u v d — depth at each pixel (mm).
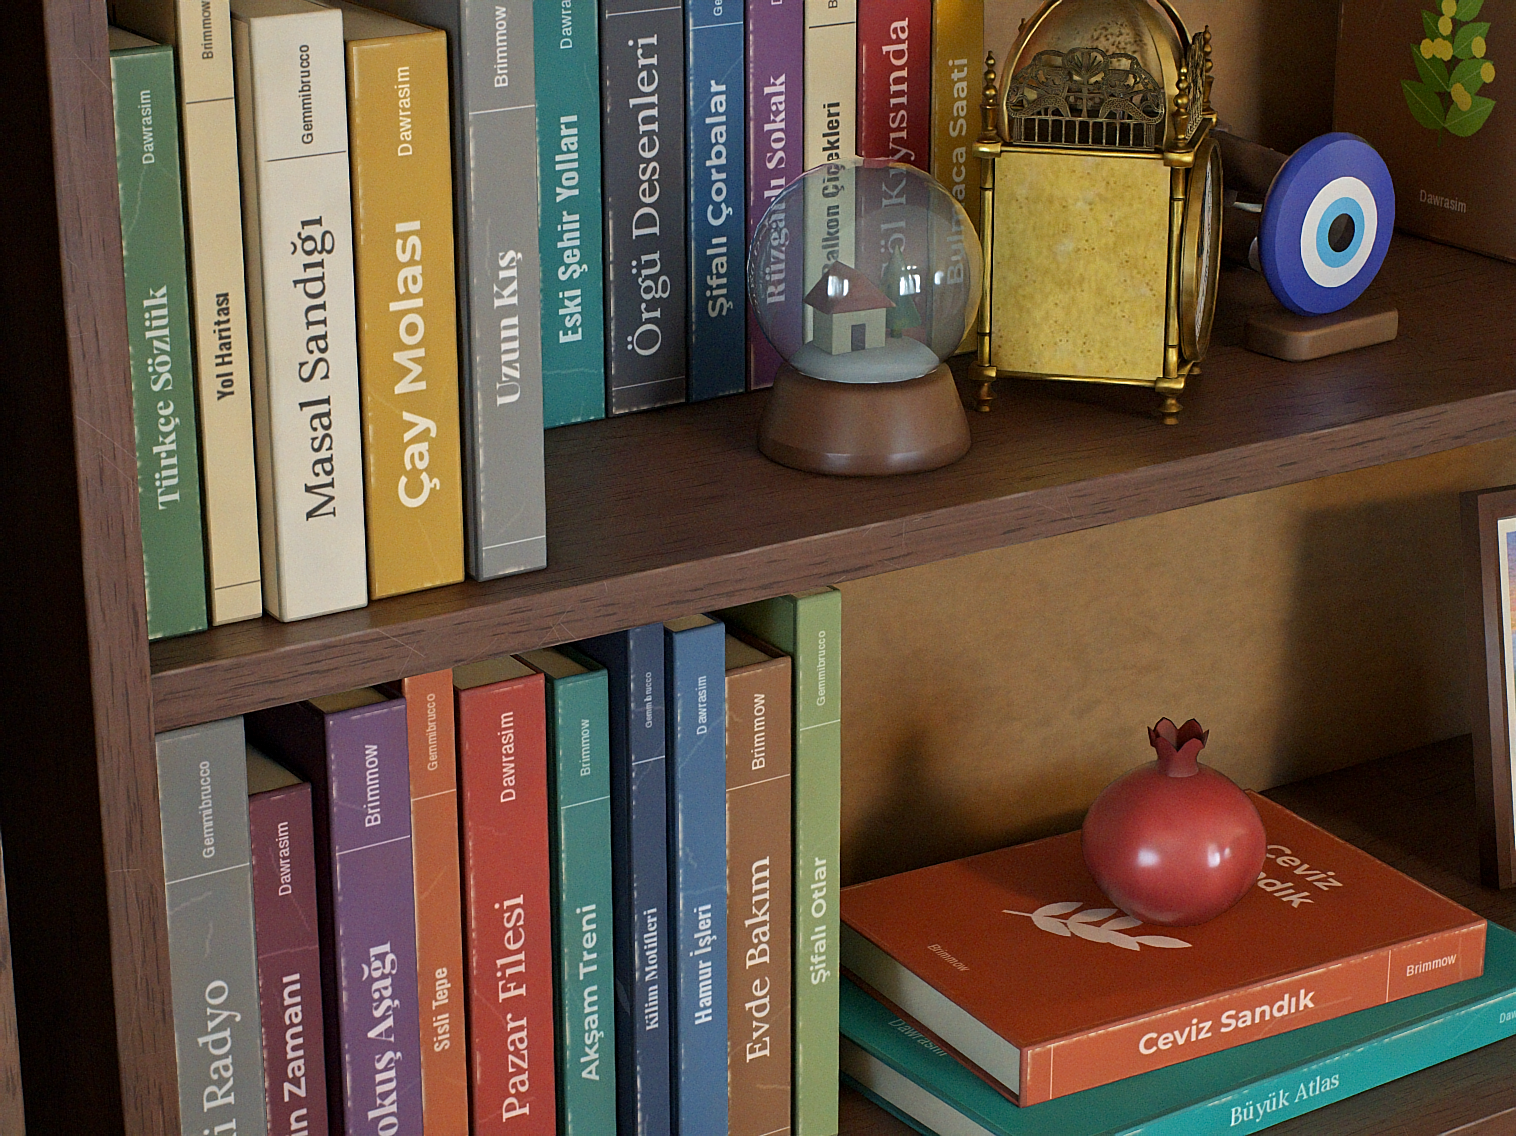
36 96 882
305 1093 1163
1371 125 1442
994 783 1531
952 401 1129
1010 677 1519
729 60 1163
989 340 1177
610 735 1197
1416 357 1252
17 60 889
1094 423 1172
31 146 892
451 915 1179
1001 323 1174
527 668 1177
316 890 1144
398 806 1143
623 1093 1239
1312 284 1252
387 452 987
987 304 1172
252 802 1119
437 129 966
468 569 1018
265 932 1136
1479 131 1388
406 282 975
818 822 1252
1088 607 1533
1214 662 1586
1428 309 1318
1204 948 1350
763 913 1249
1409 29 1412
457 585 1013
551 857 1199
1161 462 1129
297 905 1140
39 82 878
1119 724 1564
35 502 941
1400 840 1570
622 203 1155
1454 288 1349
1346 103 1453
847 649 1463
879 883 1410
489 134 973
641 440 1154
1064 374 1174
